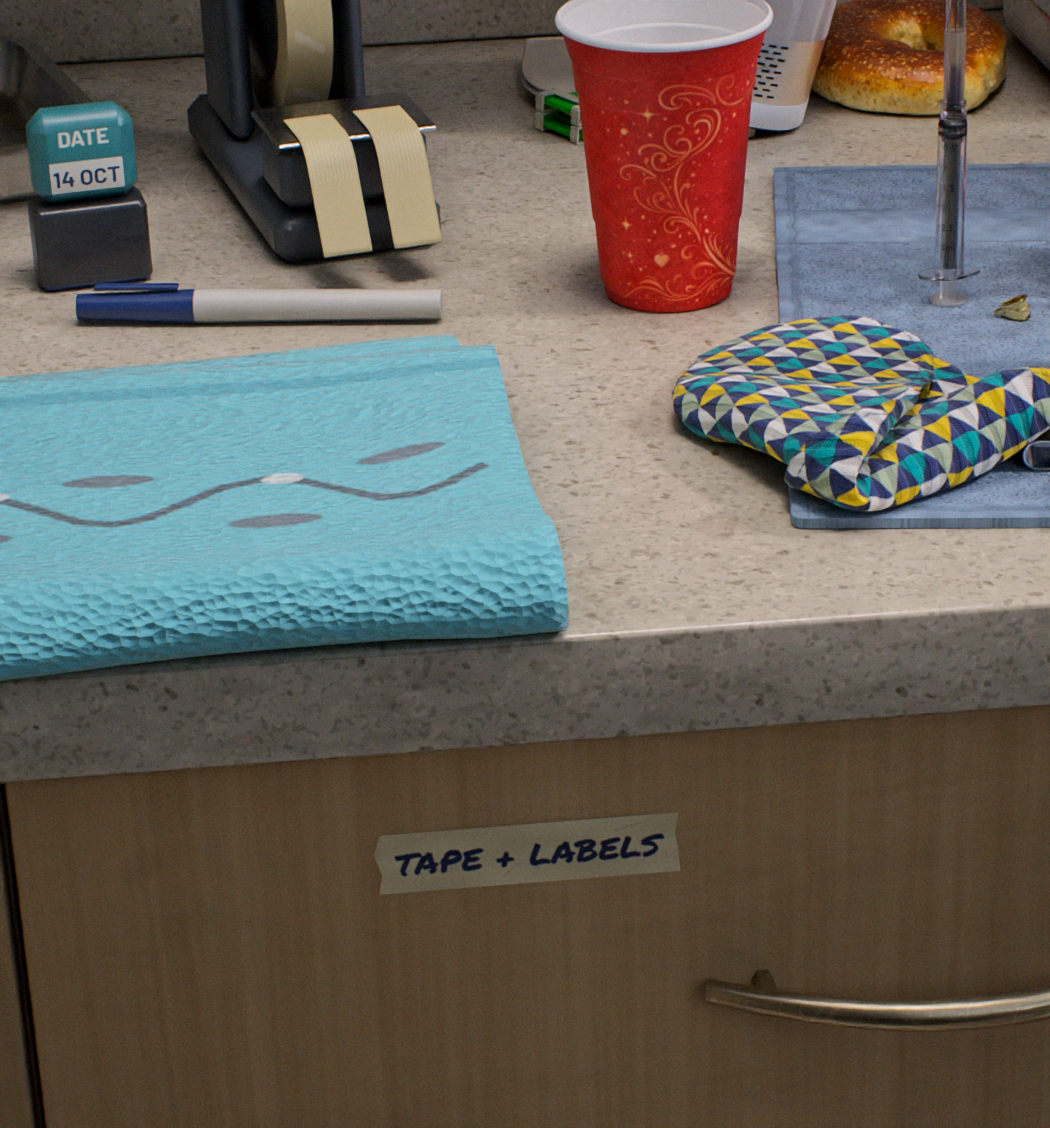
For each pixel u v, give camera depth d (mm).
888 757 1029
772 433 1053
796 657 981
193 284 1250
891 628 980
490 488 1010
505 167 1365
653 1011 1063
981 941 1063
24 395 1092
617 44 1148
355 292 1203
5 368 1178
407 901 1035
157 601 947
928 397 1106
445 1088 1068
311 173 1229
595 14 1206
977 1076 1087
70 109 1227
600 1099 1076
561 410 1126
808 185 1320
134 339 1200
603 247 1208
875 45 1420
